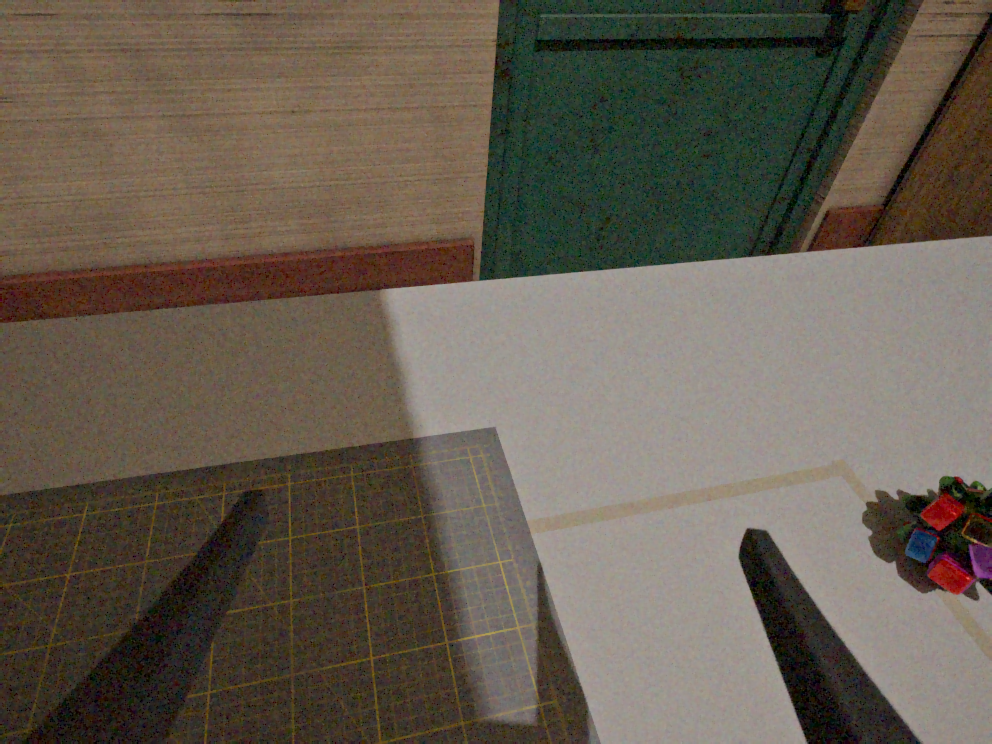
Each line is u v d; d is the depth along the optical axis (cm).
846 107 125.0
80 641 39.3
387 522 46.9
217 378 57.3
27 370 56.6
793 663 9.5
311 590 42.6
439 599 42.7
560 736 36.9
